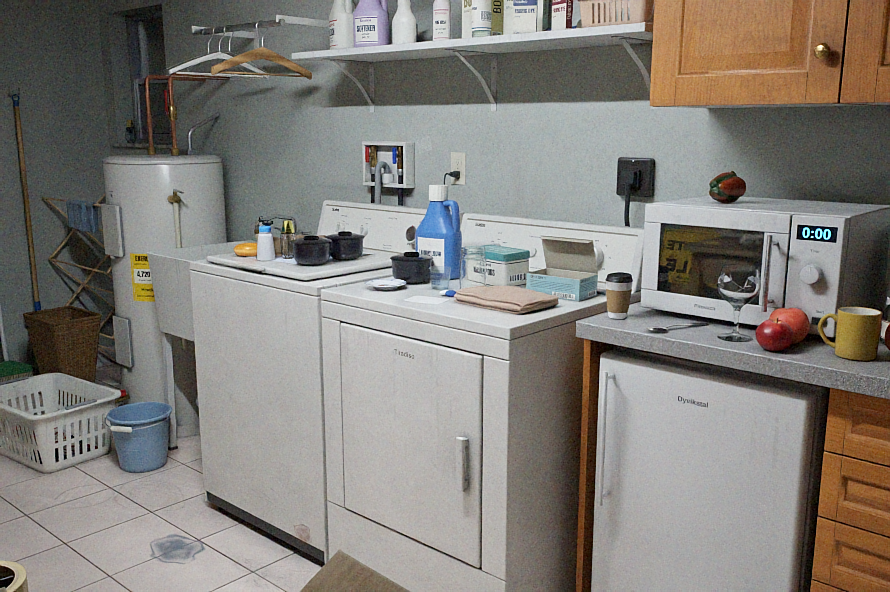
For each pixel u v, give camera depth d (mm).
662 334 1908
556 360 2108
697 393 1876
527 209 2852
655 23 2099
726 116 2343
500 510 2053
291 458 2651
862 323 1676
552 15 2470
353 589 422
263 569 2658
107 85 4646
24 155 4409
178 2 4059
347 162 3425
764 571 1835
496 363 1988
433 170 3114
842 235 1776
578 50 2625
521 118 2811
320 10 3392
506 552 2065
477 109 2930
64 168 4569
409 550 2306
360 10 2938
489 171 2937
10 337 4485
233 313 2745
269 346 2638
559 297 2266
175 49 4140
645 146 2522
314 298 2448
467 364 2046
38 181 4479
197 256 3617
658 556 2012
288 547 2795
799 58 1889
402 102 3166
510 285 2389
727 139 2351
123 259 3673
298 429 2602
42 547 2797
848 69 1820
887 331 1733
